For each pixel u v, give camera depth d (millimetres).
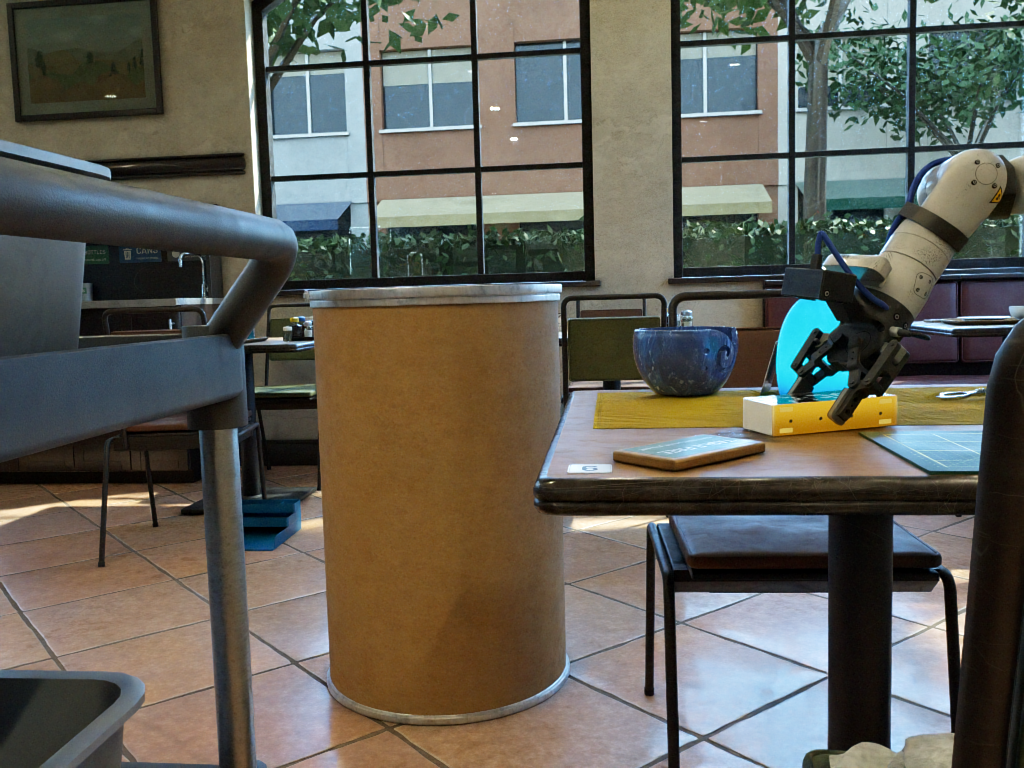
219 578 651
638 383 4135
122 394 486
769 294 1857
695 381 1332
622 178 4604
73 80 4876
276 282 612
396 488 1846
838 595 1114
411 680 1880
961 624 2346
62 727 613
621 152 4592
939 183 1017
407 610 1866
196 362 573
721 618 2440
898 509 750
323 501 2021
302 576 2925
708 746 1756
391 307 1810
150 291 4918
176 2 4783
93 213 358
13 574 3047
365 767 1714
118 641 2405
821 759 800
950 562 2871
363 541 1892
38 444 414
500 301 1837
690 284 4615
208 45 4785
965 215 1010
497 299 1833
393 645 1883
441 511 1840
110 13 4818
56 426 427
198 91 4815
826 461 831
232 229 490
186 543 3373
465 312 1814
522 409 1894
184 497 4197
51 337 524
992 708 339
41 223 331
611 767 1688
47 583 2930
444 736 1827
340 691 2003
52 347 526
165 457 4468
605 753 1741
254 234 520
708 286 4605
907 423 1040
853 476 763
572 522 3517
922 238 1014
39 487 4528
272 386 4543
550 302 1971
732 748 1745
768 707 1916
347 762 1735
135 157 4890
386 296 1801
